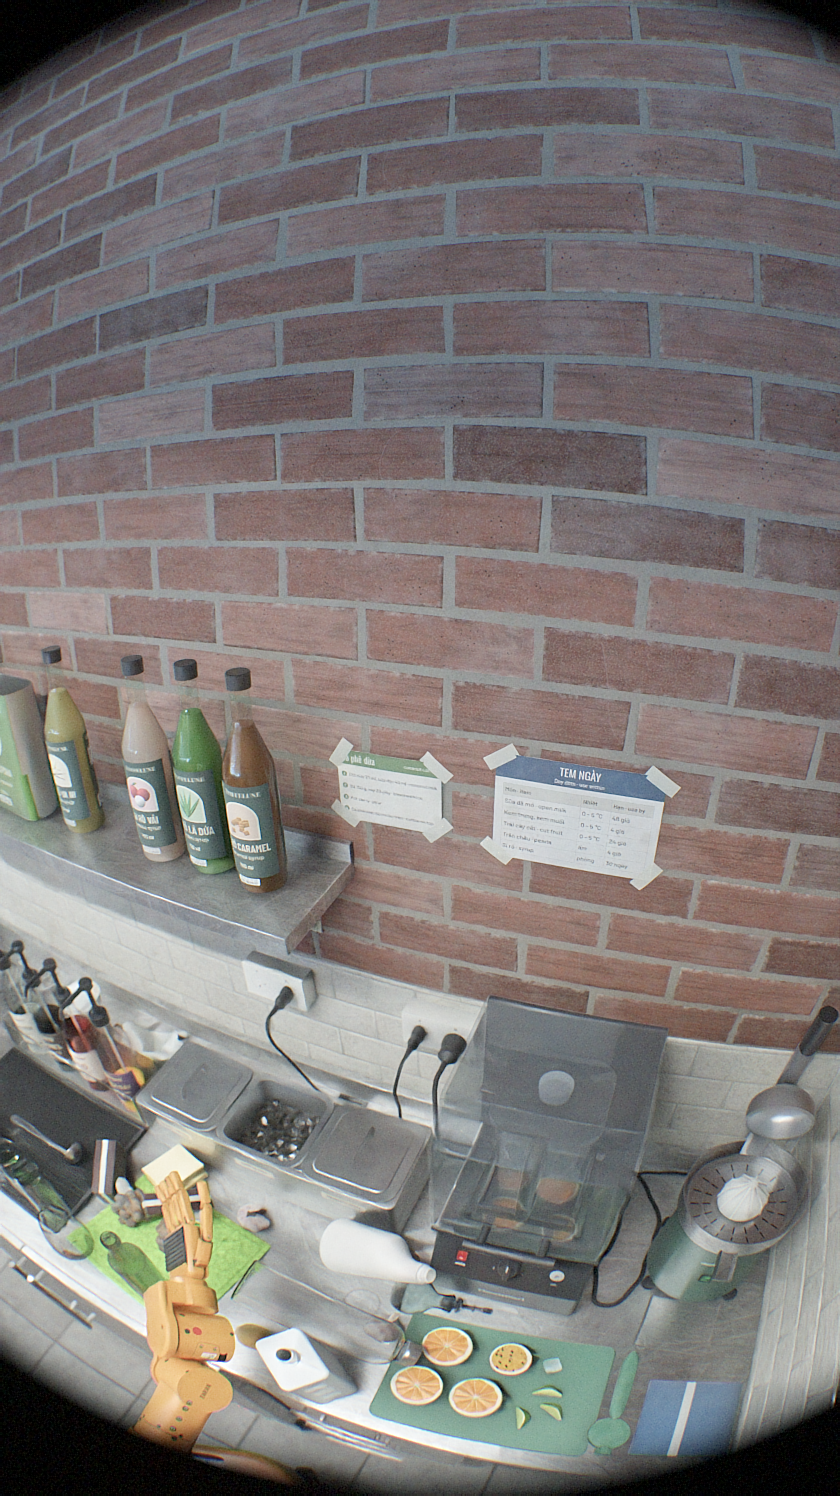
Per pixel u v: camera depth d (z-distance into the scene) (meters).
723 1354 0.668
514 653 0.835
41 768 1.064
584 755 0.854
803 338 0.593
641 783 0.837
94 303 0.832
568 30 0.501
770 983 0.880
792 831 0.796
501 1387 0.655
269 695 0.974
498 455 0.752
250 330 0.782
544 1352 0.714
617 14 0.471
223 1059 1.145
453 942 1.026
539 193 0.616
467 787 0.924
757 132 0.502
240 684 0.839
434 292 0.700
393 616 0.866
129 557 0.972
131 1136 1.073
